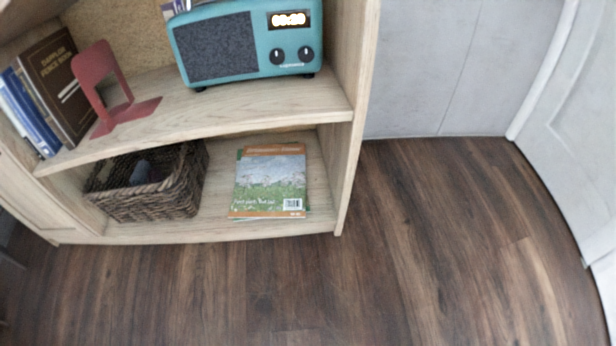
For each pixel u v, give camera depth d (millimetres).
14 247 586
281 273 569
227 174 674
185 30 274
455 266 535
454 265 537
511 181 699
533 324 371
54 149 322
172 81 441
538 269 469
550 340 318
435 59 590
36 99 216
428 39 536
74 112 315
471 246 564
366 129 825
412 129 836
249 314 504
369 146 841
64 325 424
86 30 364
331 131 507
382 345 438
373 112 763
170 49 493
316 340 460
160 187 441
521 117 734
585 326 280
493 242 559
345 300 516
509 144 838
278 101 338
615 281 243
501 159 777
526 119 722
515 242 544
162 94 404
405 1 448
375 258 577
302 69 356
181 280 559
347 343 450
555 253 483
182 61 316
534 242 529
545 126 614
